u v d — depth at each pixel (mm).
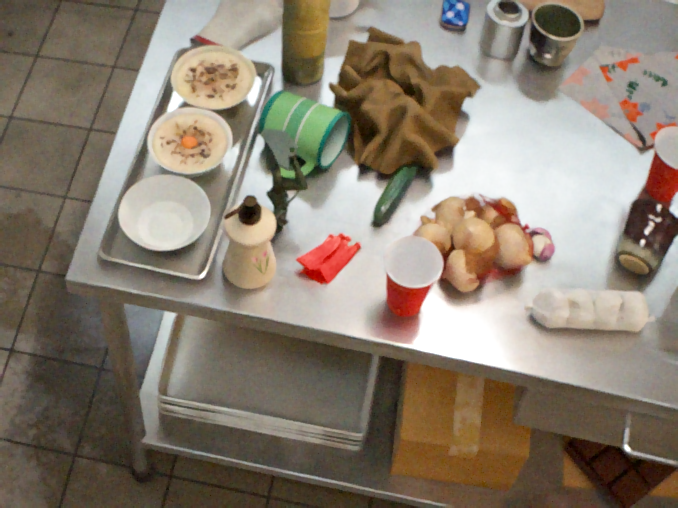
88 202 2747
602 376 1656
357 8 1920
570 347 1674
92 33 2948
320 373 2277
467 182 1781
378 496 2274
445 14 1893
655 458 1709
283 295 1709
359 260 1730
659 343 1675
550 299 1645
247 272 1670
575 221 1755
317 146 1723
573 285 1712
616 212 1761
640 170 1792
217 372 2281
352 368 2280
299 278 1719
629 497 2200
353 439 2234
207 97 1793
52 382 2573
